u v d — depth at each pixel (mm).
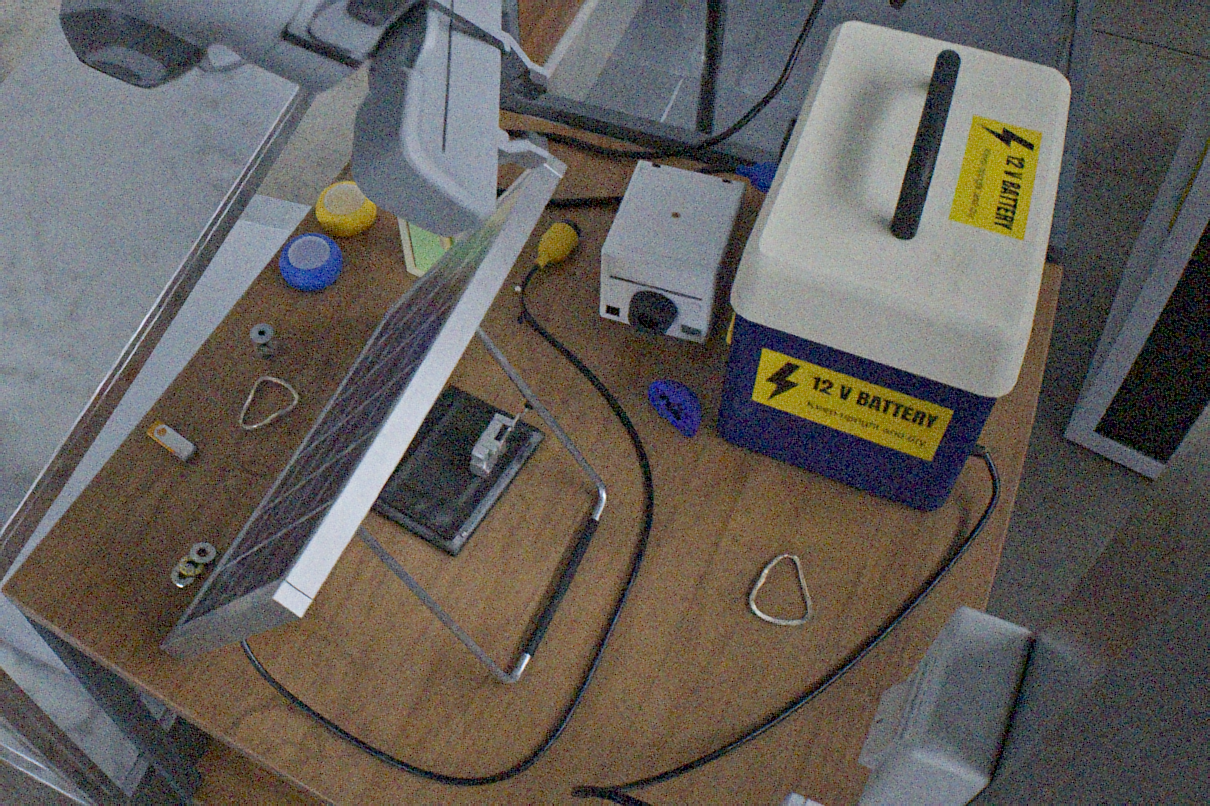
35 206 1461
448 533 962
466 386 1085
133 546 1048
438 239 1137
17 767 1539
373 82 678
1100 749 238
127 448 1134
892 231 778
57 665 1616
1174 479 226
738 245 1115
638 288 1039
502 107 1364
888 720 347
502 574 931
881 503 868
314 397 1124
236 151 1442
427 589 940
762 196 1152
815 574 843
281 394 1137
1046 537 1460
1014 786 274
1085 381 1585
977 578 790
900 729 325
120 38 647
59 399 1218
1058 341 1689
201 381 1175
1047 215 750
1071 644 264
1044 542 1456
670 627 851
